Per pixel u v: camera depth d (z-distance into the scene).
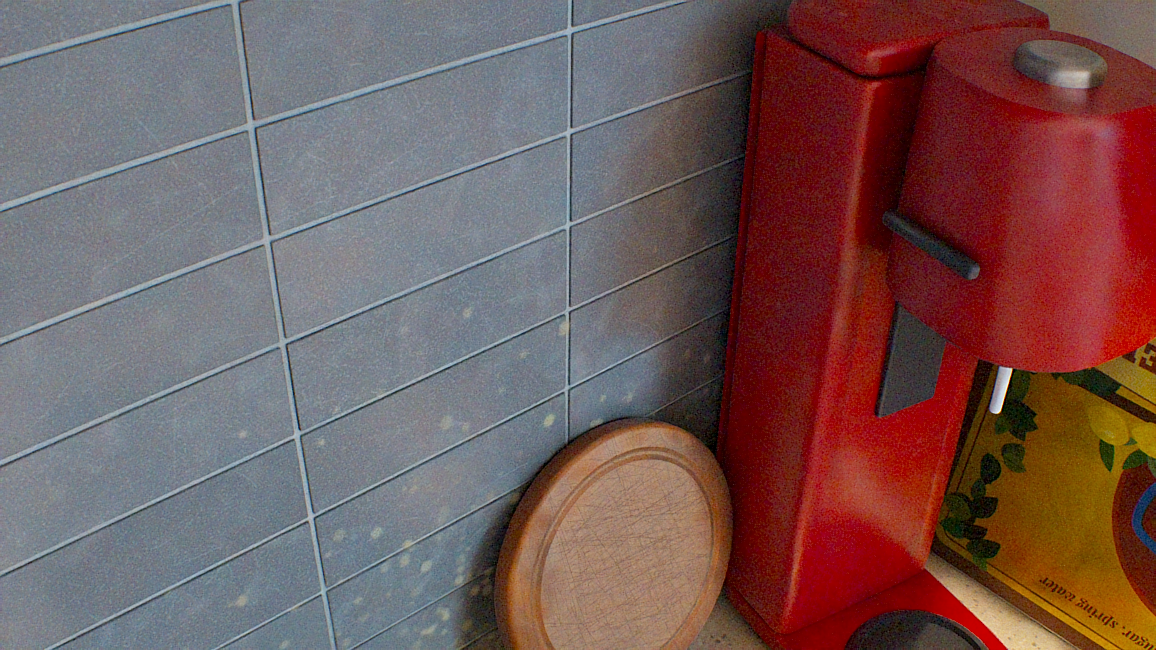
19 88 0.389
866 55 0.543
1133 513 0.732
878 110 0.557
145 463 0.496
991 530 0.814
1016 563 0.803
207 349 0.492
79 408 0.462
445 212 0.548
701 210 0.676
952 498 0.834
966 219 0.514
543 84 0.552
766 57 0.608
